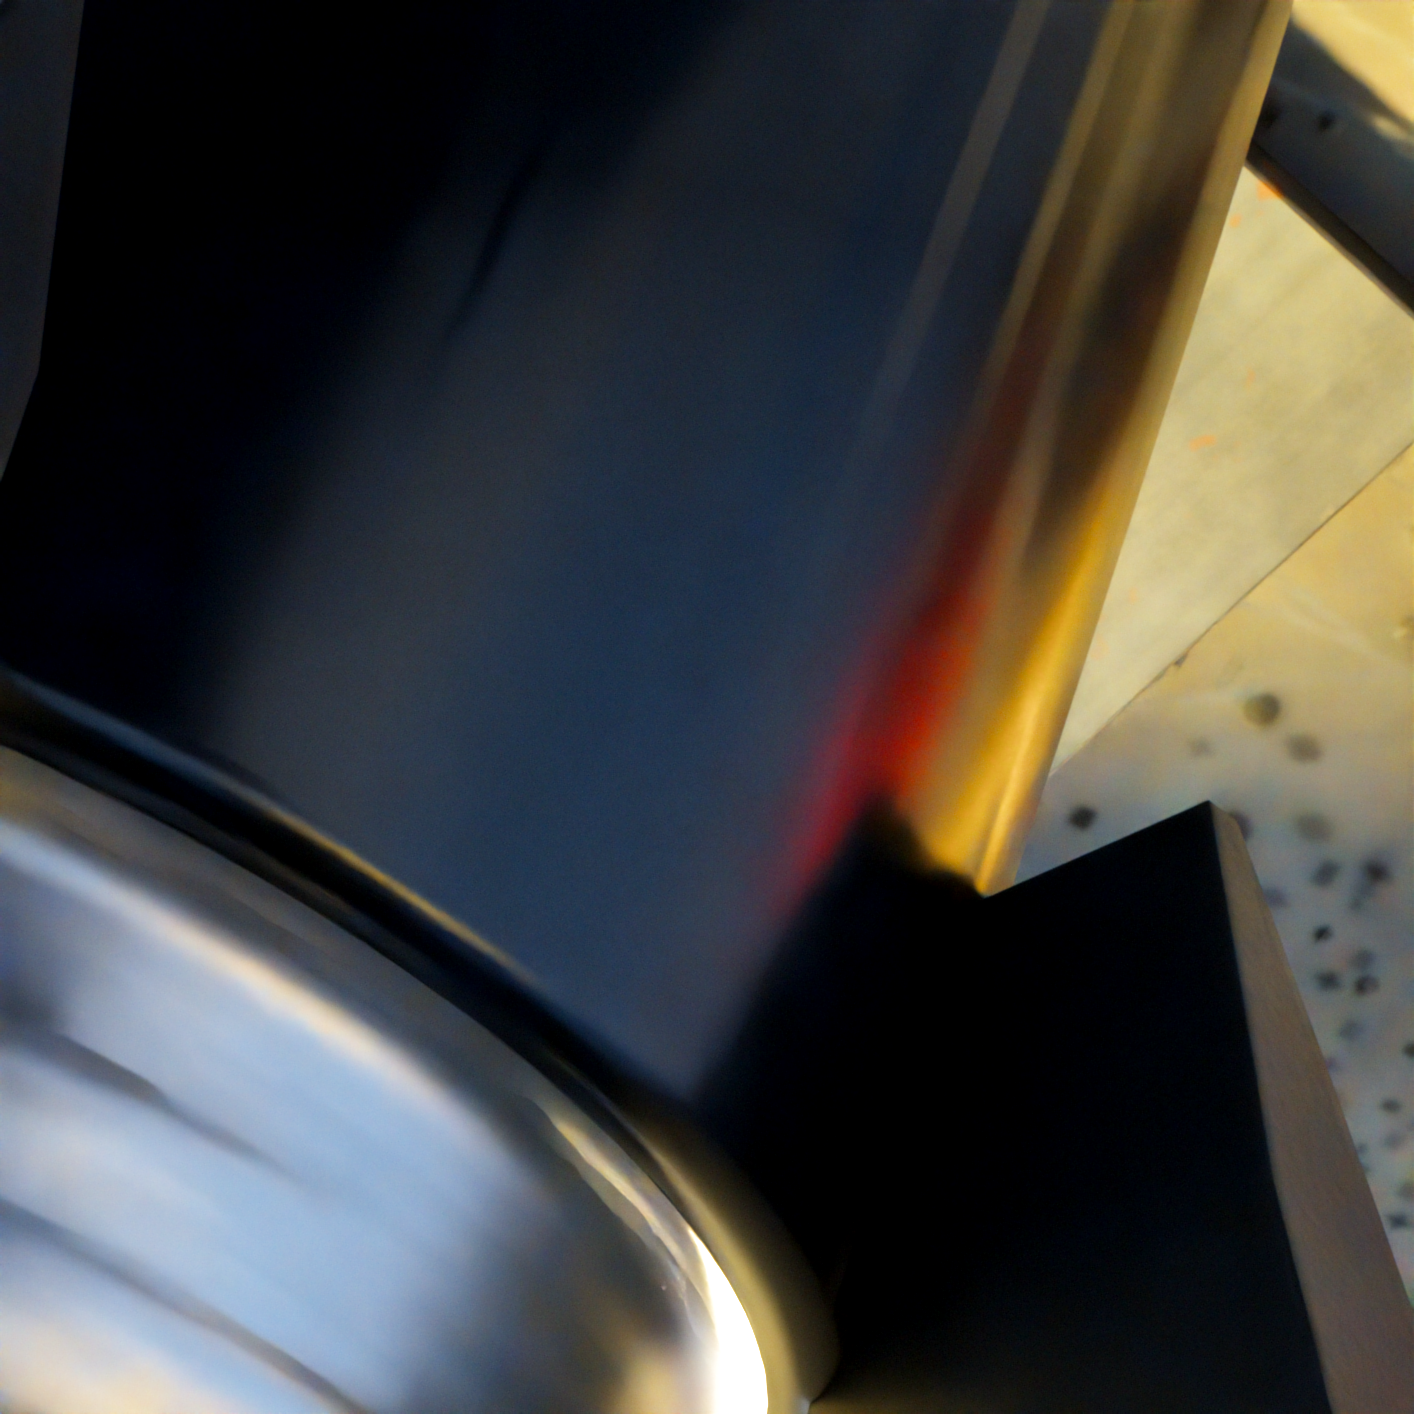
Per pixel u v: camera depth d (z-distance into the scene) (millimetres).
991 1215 116
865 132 110
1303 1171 109
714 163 106
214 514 97
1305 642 343
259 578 97
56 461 96
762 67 108
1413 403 315
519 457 101
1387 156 309
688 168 106
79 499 96
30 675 94
